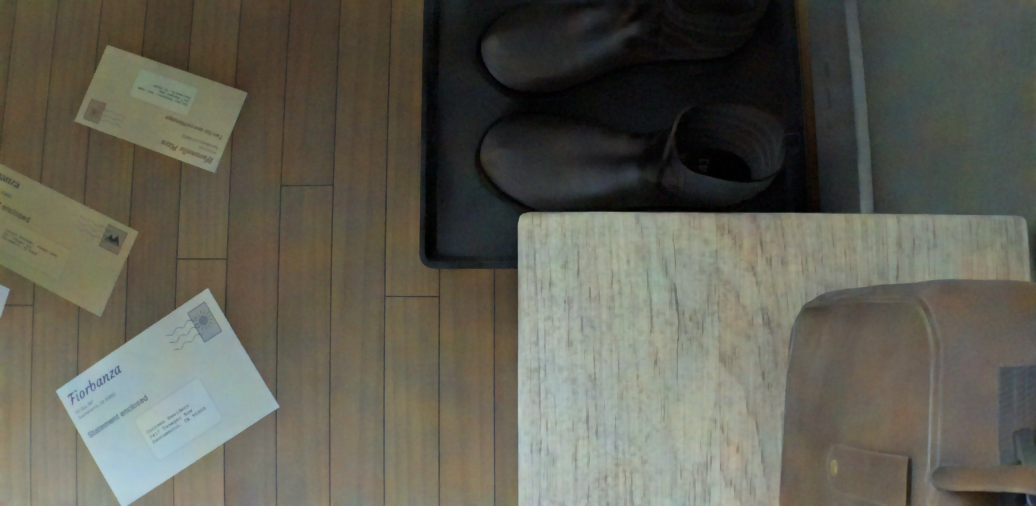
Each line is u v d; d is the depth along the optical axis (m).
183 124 1.066
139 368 1.031
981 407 0.374
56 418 1.024
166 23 1.082
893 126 0.881
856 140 0.942
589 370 0.581
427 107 1.044
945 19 0.757
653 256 0.590
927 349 0.387
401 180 1.062
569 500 0.571
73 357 1.033
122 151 1.063
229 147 1.064
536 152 1.006
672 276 0.588
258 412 1.028
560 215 0.593
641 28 0.972
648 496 0.572
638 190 0.970
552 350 0.582
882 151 0.910
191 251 1.049
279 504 1.017
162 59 1.076
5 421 1.023
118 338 1.036
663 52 1.017
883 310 0.433
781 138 0.869
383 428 1.028
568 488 0.572
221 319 1.039
